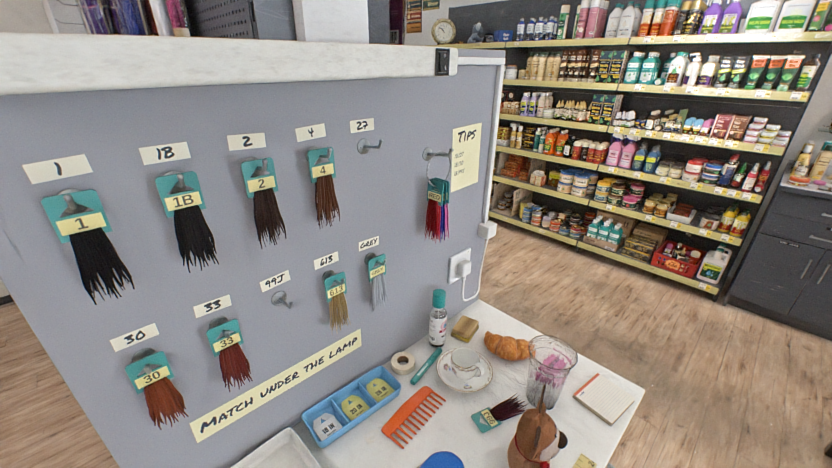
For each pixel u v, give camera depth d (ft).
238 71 1.075
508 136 11.122
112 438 1.573
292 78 1.197
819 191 6.291
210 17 1.994
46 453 4.903
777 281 7.098
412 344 3.059
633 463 4.815
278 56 1.140
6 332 7.138
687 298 8.226
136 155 1.304
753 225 8.417
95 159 1.226
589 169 10.168
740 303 7.849
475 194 2.970
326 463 2.151
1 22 7.338
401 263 2.591
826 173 7.251
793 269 6.864
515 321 3.345
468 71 2.411
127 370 1.451
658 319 7.552
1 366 6.324
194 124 1.401
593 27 8.364
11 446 4.983
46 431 5.203
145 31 2.586
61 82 0.822
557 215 11.305
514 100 10.910
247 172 1.529
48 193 1.170
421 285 2.860
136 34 2.558
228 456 2.066
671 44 8.243
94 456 4.878
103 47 0.852
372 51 1.373
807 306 6.871
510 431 2.341
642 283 8.796
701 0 6.938
